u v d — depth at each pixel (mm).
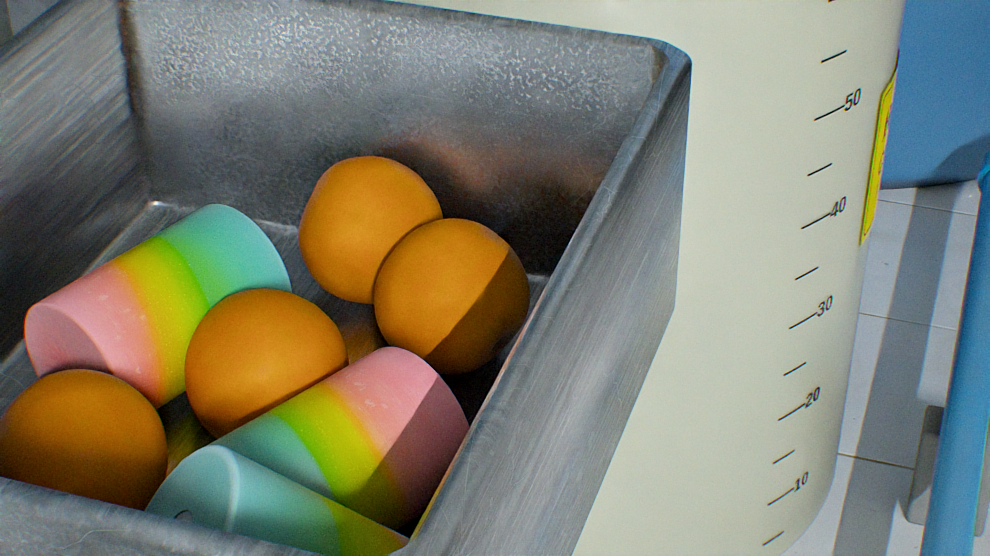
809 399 1160
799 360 1127
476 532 501
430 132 792
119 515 480
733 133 981
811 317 1112
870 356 1476
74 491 620
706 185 996
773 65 965
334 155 818
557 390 575
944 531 1107
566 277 580
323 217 762
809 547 1276
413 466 634
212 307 715
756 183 1009
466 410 733
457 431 648
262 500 526
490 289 716
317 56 788
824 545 1277
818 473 1236
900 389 1437
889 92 1086
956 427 1198
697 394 1091
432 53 767
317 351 675
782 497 1199
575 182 781
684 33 934
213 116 828
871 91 1049
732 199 1008
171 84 826
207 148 841
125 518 479
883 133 1104
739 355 1085
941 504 1131
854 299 1173
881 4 1010
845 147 1048
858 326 1514
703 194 999
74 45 773
